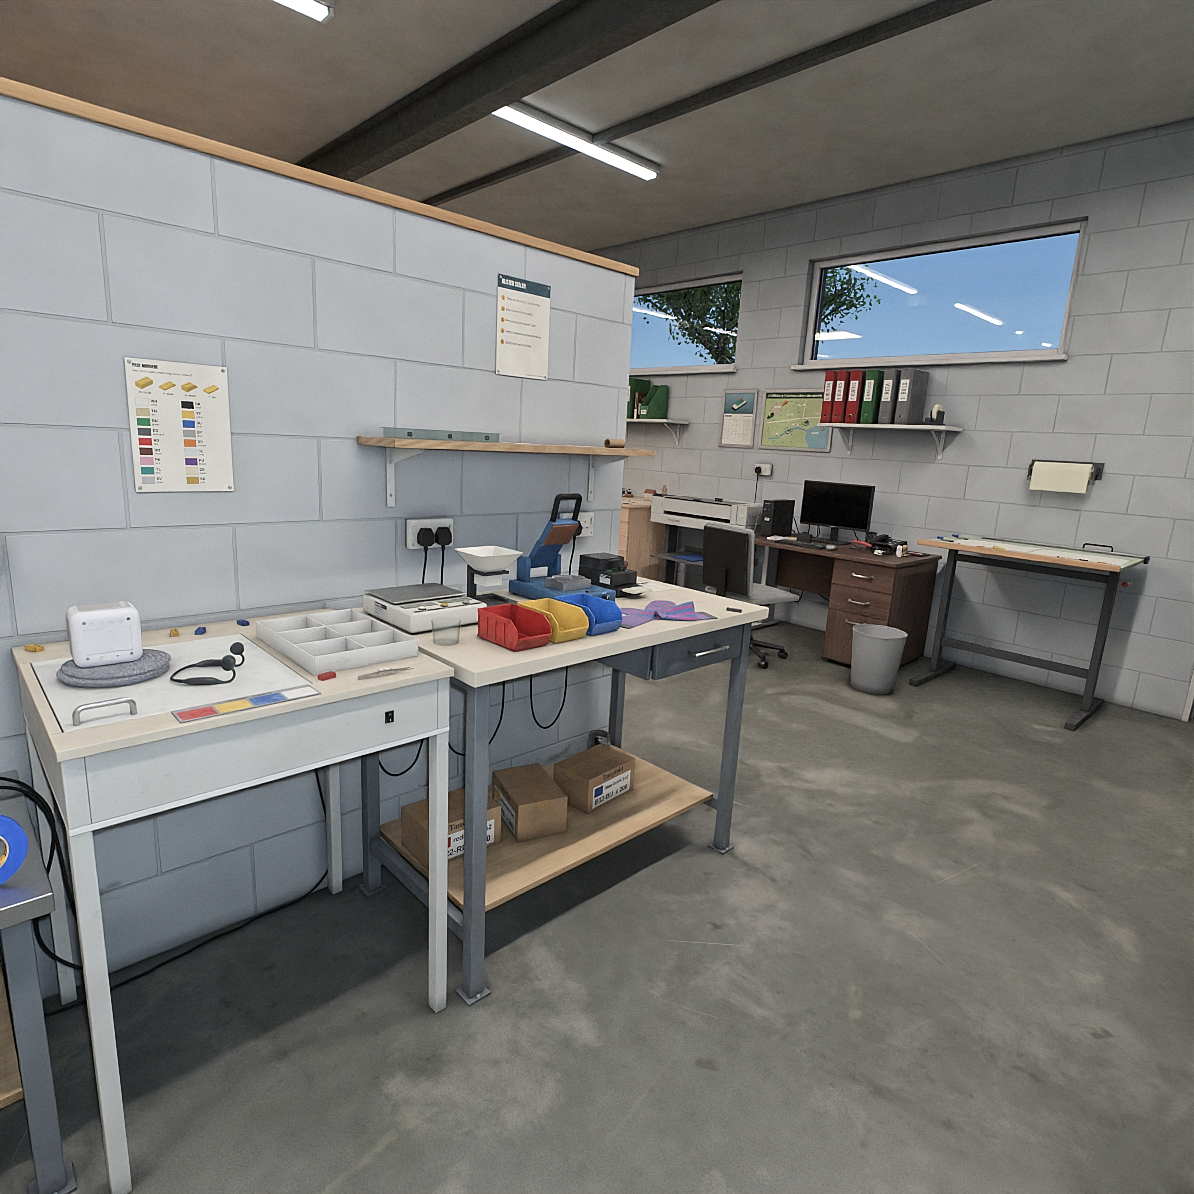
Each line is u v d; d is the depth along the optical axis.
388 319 1.959
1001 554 3.869
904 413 4.672
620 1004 1.775
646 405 6.395
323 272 1.817
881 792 2.966
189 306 1.629
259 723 1.282
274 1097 1.481
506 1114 1.472
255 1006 1.709
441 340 2.081
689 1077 1.581
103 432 1.563
